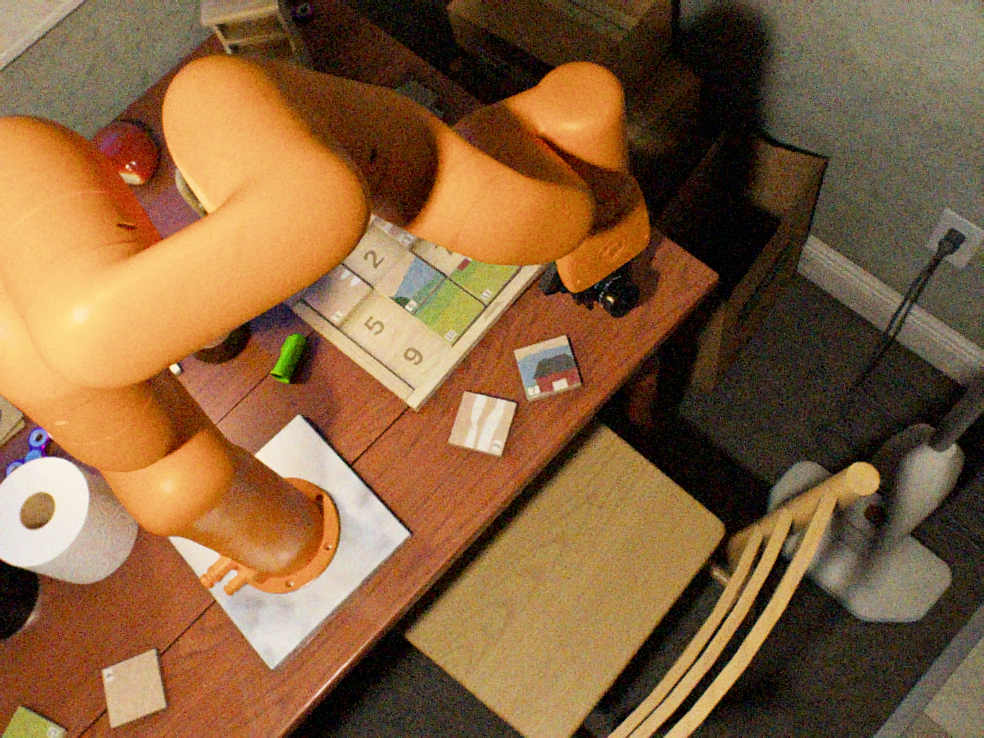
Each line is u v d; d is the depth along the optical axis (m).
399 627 1.274
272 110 0.509
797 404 1.755
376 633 0.976
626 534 1.271
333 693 1.693
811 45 1.370
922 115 1.307
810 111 1.484
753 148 1.567
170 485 0.728
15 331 0.551
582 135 0.730
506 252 0.680
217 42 1.339
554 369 1.045
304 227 0.499
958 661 1.541
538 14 1.422
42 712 1.003
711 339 1.587
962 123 1.262
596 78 0.737
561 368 1.044
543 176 0.704
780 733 1.547
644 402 1.372
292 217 0.492
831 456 1.708
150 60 1.399
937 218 1.445
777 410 1.757
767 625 0.786
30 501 0.994
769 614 0.789
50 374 0.565
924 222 1.476
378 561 0.994
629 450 1.316
